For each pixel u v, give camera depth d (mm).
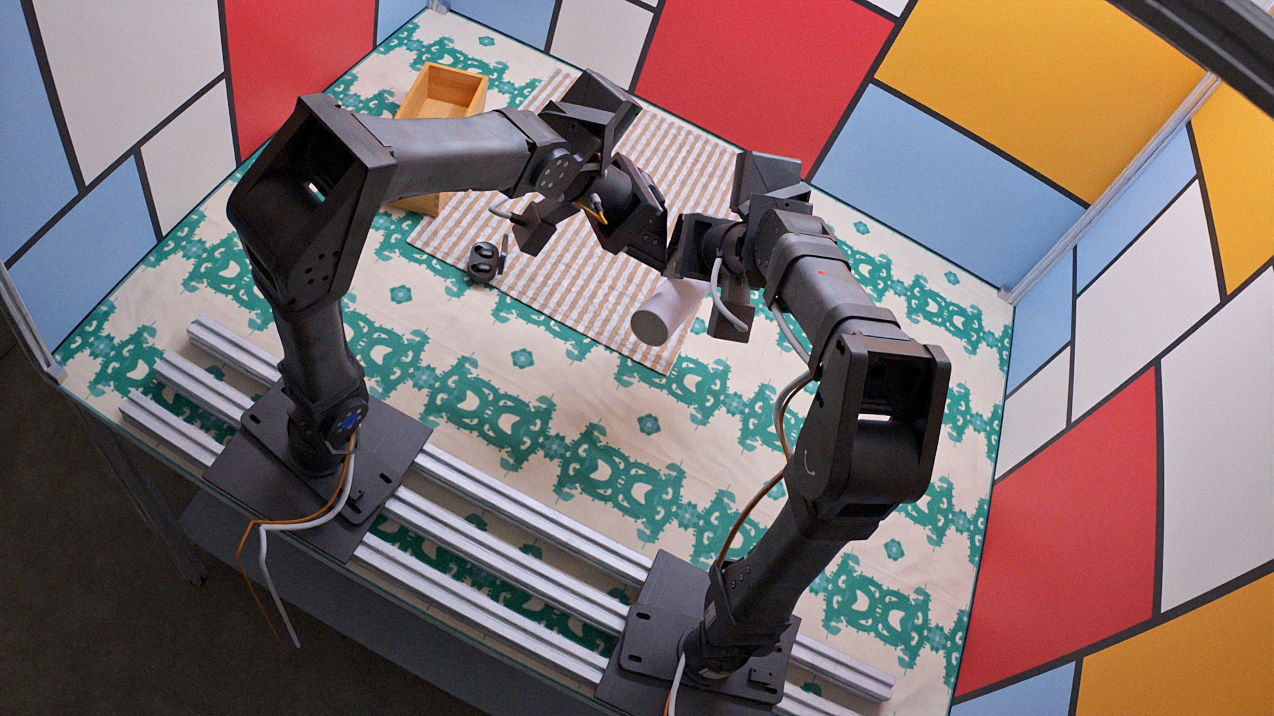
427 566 848
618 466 1008
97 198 838
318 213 534
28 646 1376
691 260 923
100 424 968
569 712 1410
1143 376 877
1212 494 662
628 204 854
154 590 1522
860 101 1239
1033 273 1309
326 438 777
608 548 915
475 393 1011
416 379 1000
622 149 1317
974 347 1291
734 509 1017
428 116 1236
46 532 1508
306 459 825
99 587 1488
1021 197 1237
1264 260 719
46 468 1579
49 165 736
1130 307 976
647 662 837
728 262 852
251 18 949
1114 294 1034
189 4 823
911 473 574
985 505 1122
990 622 954
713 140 1396
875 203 1369
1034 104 1115
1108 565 776
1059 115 1108
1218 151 890
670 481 1015
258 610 1567
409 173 590
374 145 541
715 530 994
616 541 953
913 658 963
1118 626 709
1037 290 1308
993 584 996
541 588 868
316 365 688
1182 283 870
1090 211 1181
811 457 589
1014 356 1282
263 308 996
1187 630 608
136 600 1499
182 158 963
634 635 850
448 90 1242
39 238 771
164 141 910
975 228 1318
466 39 1382
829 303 628
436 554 889
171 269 989
